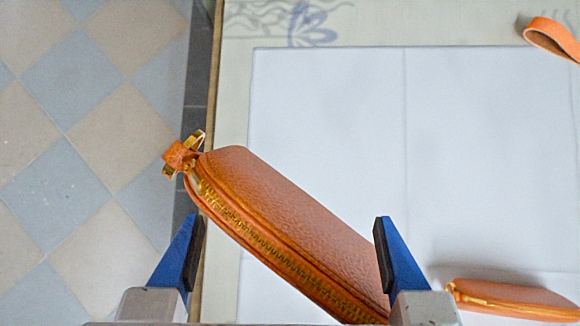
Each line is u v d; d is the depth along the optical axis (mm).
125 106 1415
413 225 464
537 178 462
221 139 503
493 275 447
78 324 1287
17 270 1336
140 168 1368
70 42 1480
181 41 1445
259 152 495
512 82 486
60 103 1437
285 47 518
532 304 367
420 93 492
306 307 456
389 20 515
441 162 475
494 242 453
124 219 1339
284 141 495
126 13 1484
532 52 490
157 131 1388
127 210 1344
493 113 480
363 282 129
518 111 478
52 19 1505
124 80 1434
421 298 107
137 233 1327
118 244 1325
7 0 1536
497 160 470
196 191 126
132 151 1382
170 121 1391
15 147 1420
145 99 1414
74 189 1373
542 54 489
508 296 381
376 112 492
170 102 1404
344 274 125
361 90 499
